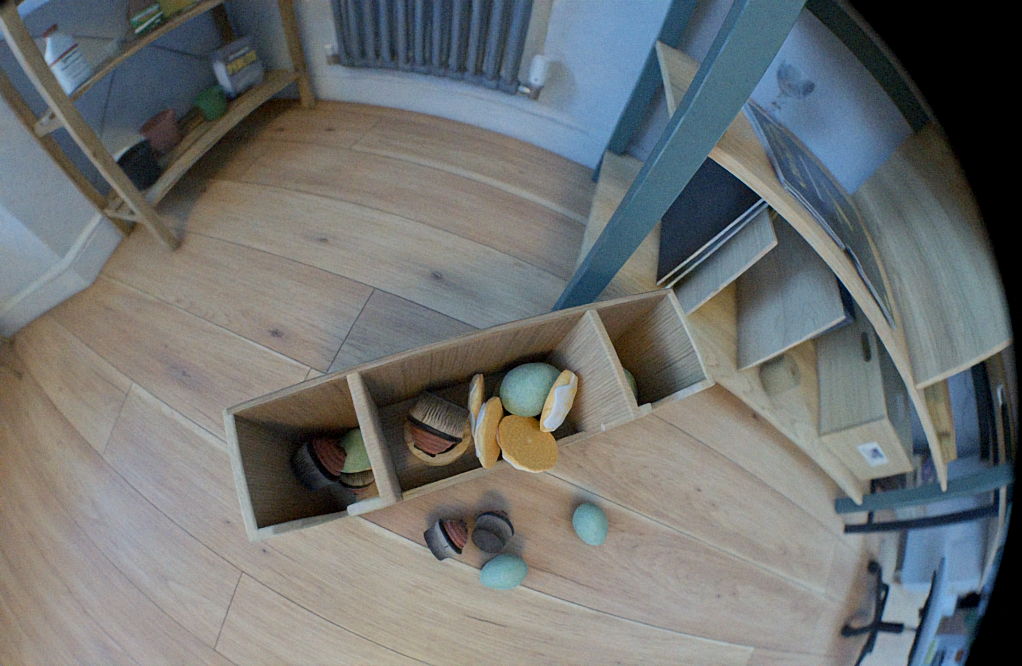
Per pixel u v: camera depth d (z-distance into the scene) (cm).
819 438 49.4
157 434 60.0
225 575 54.6
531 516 58.1
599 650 52.3
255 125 82.1
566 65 52.0
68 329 65.7
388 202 72.3
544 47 49.4
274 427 37.4
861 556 52.1
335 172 75.0
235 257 69.0
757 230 30.0
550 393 35.3
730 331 54.1
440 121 80.8
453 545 51.1
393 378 34.9
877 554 51.2
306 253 68.9
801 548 54.9
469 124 80.7
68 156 39.6
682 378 35.1
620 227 36.1
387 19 46.6
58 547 52.7
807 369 53.3
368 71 71.1
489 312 66.1
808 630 48.7
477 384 37.7
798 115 24.9
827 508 57.0
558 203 73.6
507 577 50.2
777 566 54.3
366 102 82.9
